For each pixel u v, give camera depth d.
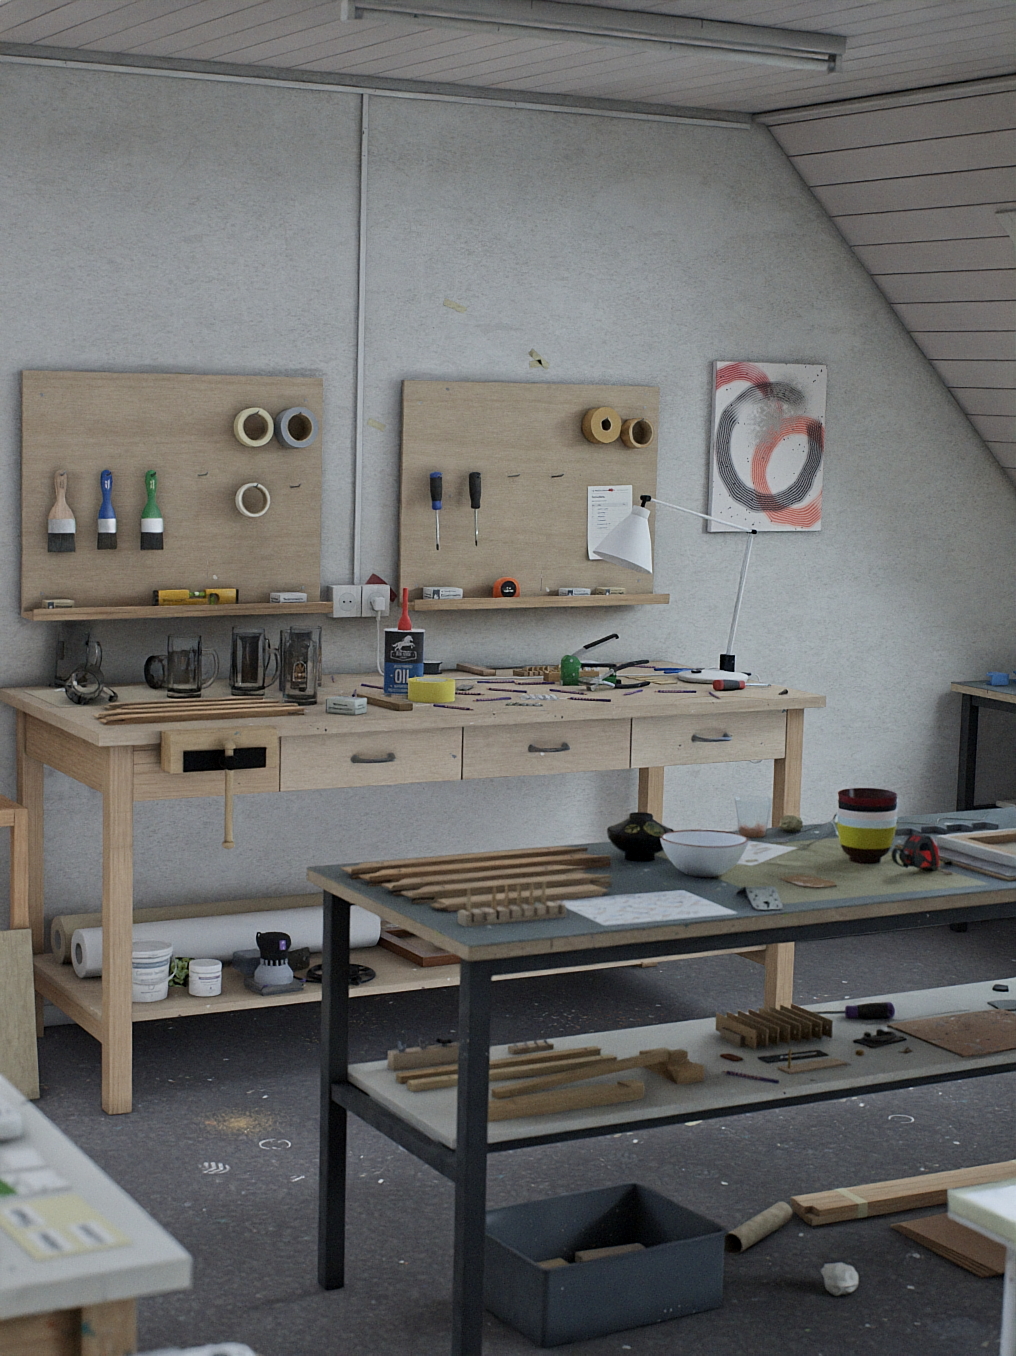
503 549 6.451
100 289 5.835
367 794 6.376
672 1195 4.873
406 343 6.264
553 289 6.461
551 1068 4.298
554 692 6.011
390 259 6.210
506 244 6.373
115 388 5.854
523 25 4.832
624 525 6.132
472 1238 3.802
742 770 6.976
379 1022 6.133
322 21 5.189
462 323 6.338
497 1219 4.343
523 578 6.494
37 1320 2.130
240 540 6.069
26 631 5.853
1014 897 4.241
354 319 6.182
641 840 4.339
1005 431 7.125
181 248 5.925
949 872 4.333
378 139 6.150
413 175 6.212
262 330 6.059
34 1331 2.130
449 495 6.349
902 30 5.095
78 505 5.846
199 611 5.942
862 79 5.911
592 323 6.535
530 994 6.455
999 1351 4.111
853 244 6.901
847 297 6.948
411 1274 4.402
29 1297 2.072
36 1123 2.514
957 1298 4.350
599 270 6.525
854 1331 4.186
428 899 3.996
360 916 5.979
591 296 6.523
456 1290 3.828
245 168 5.981
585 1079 4.267
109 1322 2.156
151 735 5.188
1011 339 6.694
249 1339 4.083
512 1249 4.139
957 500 7.246
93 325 5.838
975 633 7.348
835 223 6.880
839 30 5.118
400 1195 4.830
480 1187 3.797
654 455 6.652
